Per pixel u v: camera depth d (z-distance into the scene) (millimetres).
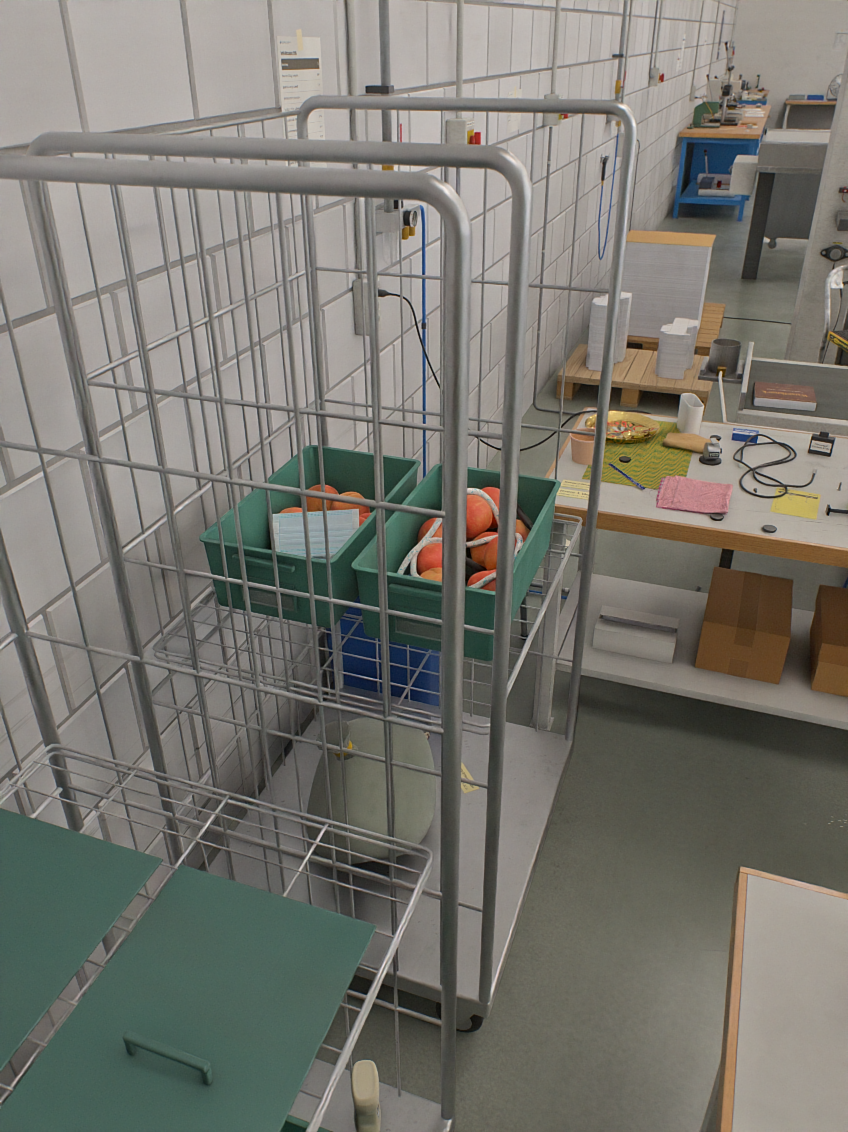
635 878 2152
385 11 2216
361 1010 988
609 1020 1843
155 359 1677
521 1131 1658
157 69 1545
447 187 776
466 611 1486
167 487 1055
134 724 1815
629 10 5635
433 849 2021
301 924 1072
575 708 2270
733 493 2255
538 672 2520
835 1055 1017
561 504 2208
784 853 2214
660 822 2304
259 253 1961
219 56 1704
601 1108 1693
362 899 1905
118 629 1711
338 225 2301
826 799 2369
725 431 2604
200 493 1668
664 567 3399
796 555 2051
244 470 2060
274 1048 942
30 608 1474
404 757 2006
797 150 6410
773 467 2387
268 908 1092
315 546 1789
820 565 3404
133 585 1732
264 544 1825
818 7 14636
